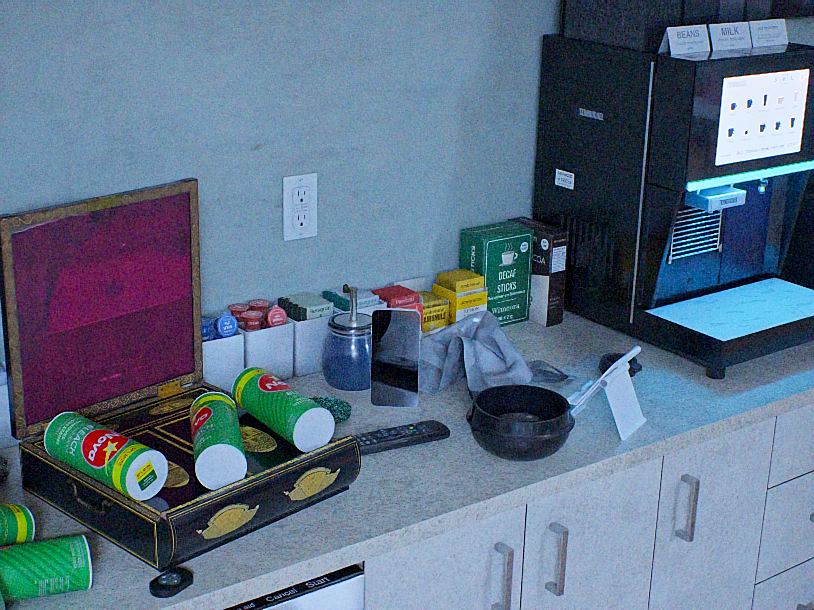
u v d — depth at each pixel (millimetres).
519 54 2499
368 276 2427
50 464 1771
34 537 1713
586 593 2082
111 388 1925
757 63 2283
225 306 2257
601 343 2456
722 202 2333
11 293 1760
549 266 2493
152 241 1916
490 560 1923
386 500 1838
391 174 2394
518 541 1948
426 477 1909
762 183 2421
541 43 2525
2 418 1946
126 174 2076
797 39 2989
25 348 1798
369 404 2157
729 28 2346
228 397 1851
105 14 1982
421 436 2002
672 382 2280
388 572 1803
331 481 1802
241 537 1728
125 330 1918
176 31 2060
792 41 2980
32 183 1986
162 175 2115
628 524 2098
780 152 2389
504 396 2051
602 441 2042
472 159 2500
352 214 2366
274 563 1667
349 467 1822
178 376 2015
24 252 1761
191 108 2113
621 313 2434
